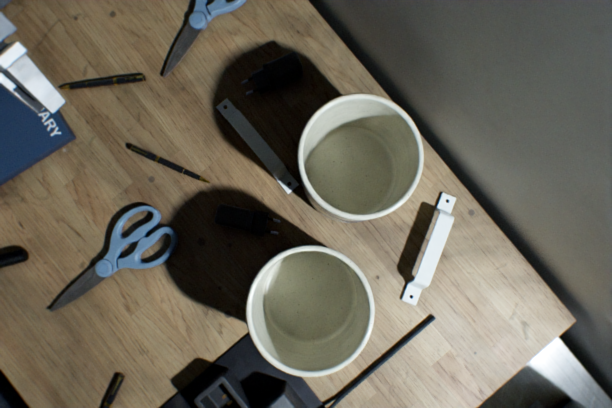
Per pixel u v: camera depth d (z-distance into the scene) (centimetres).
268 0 71.9
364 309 58.2
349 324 66.6
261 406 64.7
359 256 69.7
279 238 69.8
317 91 71.1
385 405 68.5
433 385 68.6
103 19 71.7
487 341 69.0
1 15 43.2
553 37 36.8
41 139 68.8
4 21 43.4
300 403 66.0
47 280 69.4
